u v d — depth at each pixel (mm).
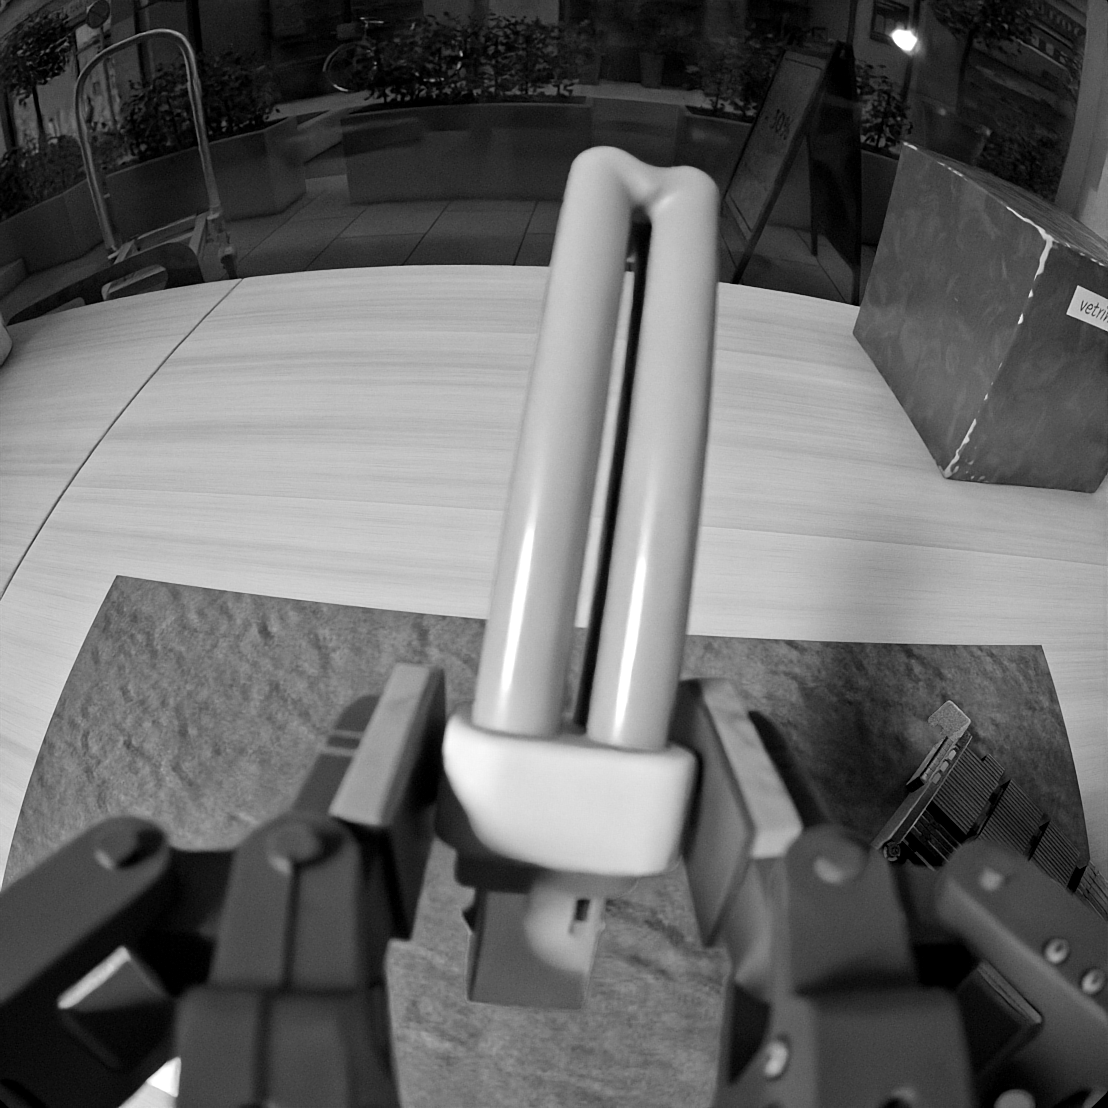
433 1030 145
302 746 209
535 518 77
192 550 273
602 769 68
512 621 75
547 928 75
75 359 416
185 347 407
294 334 407
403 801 62
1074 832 170
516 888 69
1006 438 287
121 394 370
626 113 3874
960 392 291
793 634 248
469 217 2021
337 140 3215
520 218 2007
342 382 363
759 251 1891
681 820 70
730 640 243
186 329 428
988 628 247
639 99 4556
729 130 1842
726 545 280
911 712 218
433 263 1732
